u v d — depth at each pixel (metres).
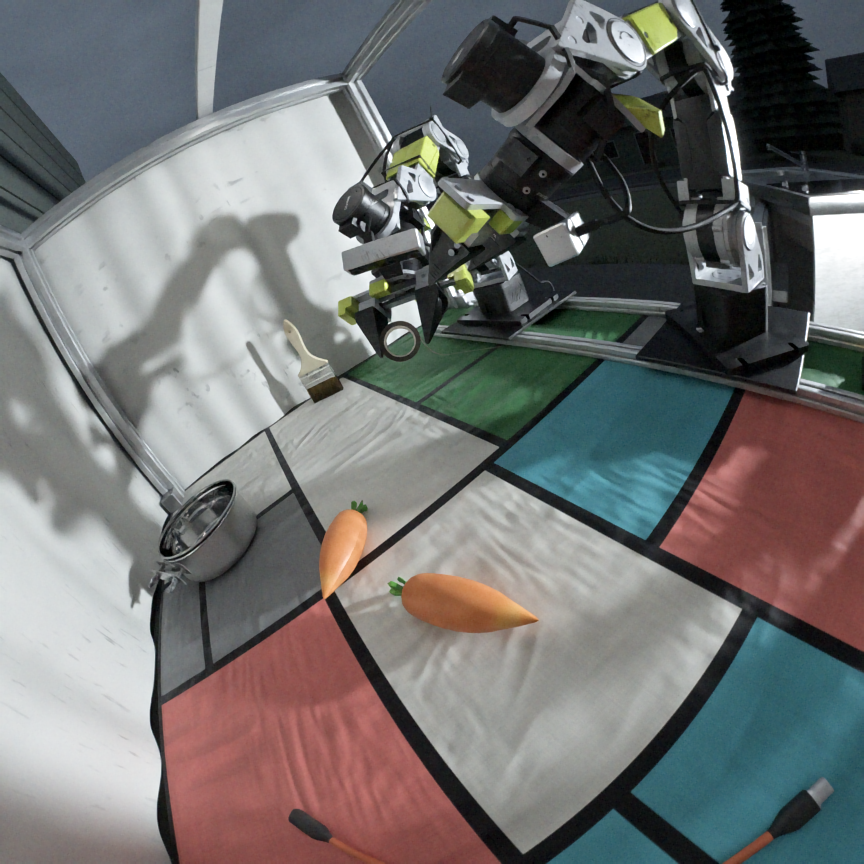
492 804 0.134
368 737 0.200
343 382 0.843
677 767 0.106
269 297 0.759
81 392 0.568
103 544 0.401
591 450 0.347
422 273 0.398
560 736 0.157
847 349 0.232
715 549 0.201
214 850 0.124
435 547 0.336
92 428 0.547
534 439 0.401
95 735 0.162
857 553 0.119
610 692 0.166
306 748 0.202
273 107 0.596
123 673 0.265
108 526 0.430
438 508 0.379
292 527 0.459
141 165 0.490
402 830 0.133
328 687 0.248
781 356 0.257
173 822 0.144
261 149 0.644
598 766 0.130
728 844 0.055
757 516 0.196
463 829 0.125
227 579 0.419
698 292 0.338
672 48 0.177
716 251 0.268
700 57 0.162
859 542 0.122
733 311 0.292
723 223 0.242
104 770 0.143
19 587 0.196
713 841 0.061
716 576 0.185
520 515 0.324
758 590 0.157
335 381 0.789
